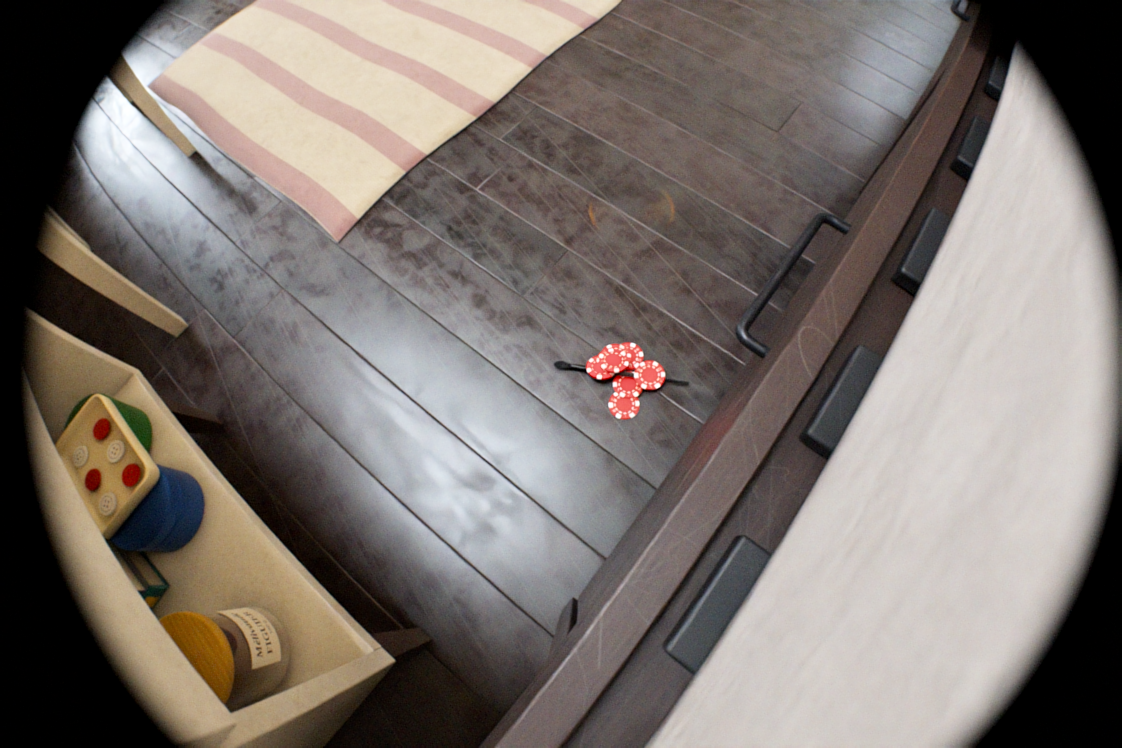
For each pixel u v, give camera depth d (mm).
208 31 971
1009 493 88
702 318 670
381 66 872
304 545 566
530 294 687
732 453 262
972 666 68
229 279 707
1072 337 95
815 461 278
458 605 542
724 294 683
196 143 823
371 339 665
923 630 86
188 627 301
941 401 143
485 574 554
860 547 132
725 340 657
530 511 579
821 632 120
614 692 236
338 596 545
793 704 107
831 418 271
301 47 908
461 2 944
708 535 247
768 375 279
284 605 390
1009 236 168
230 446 612
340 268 709
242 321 680
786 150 782
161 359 660
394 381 642
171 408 522
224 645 300
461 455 605
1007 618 68
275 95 854
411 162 777
